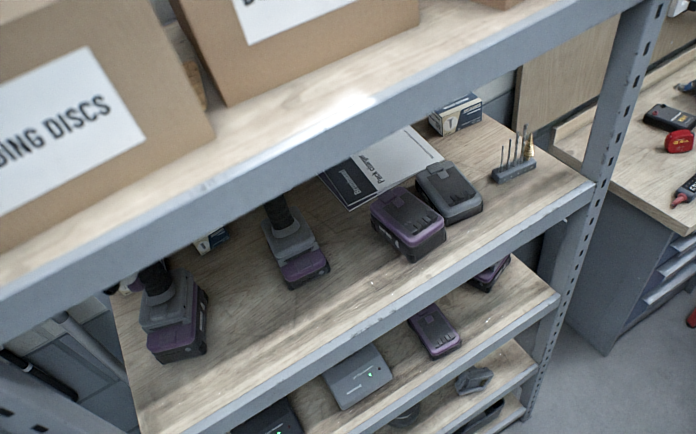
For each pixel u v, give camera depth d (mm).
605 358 1776
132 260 405
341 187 884
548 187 790
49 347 946
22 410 446
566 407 1691
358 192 865
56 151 375
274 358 683
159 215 392
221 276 809
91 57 349
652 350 1759
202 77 540
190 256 857
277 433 920
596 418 1646
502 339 1016
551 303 1035
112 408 1160
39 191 386
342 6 463
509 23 480
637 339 1797
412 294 707
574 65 1176
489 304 1064
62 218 411
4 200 375
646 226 1278
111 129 389
